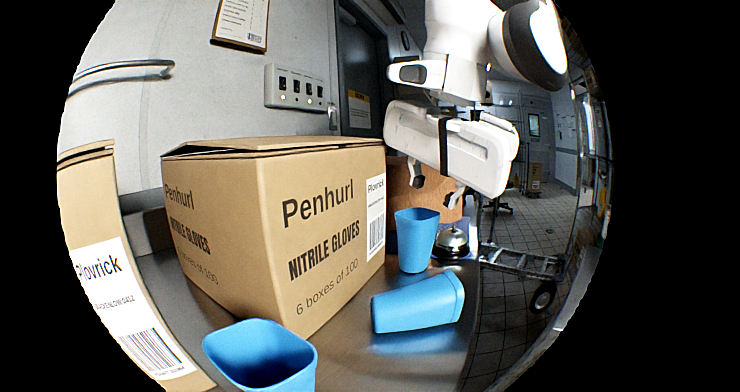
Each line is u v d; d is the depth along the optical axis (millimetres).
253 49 691
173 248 432
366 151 323
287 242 197
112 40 206
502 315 937
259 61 724
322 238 241
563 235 1518
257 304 206
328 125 1121
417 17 2478
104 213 70
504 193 3988
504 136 215
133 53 310
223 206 205
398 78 246
